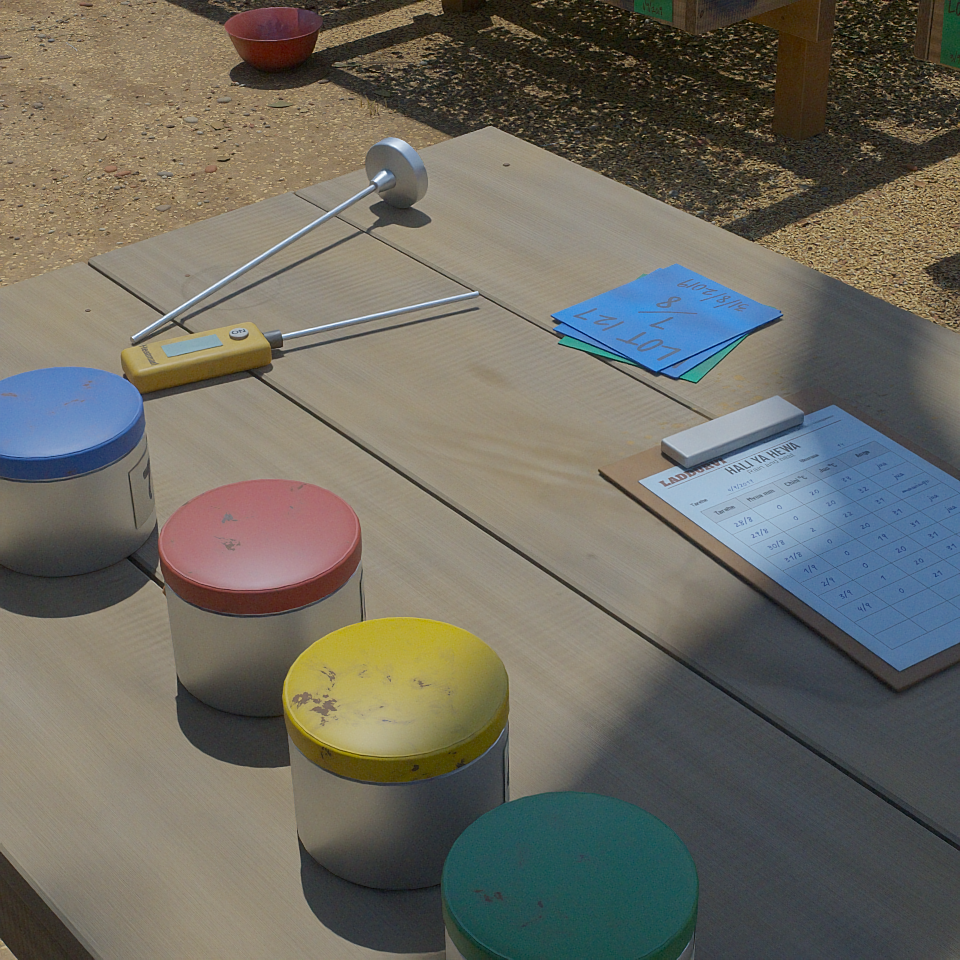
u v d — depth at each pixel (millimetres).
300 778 817
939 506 1056
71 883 831
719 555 1022
